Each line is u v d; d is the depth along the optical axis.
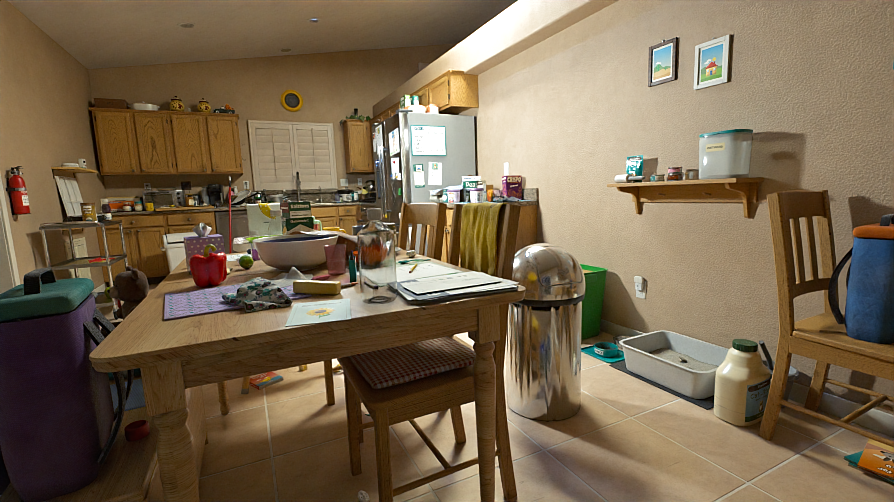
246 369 0.844
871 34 1.577
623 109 2.608
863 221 1.646
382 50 6.706
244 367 0.842
